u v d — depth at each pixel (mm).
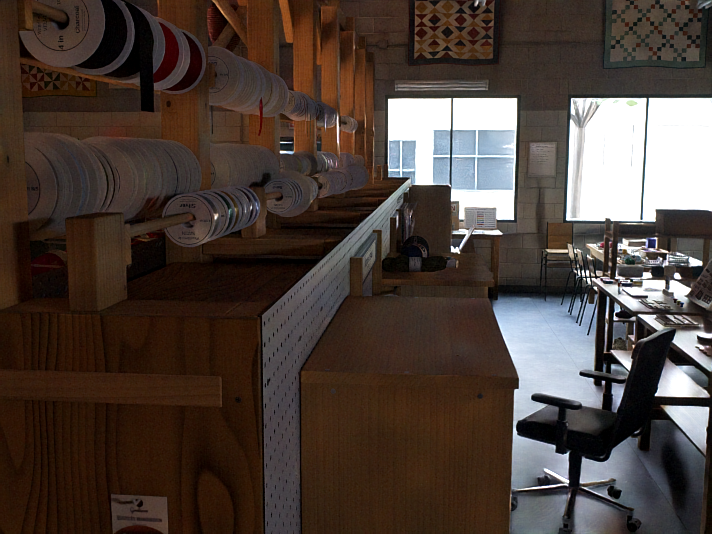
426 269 2794
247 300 1300
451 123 10353
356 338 1372
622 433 3697
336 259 1597
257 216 1643
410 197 5818
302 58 3319
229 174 1875
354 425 1168
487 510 1166
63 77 10606
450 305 1677
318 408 1170
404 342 1344
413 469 1168
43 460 936
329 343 1335
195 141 1721
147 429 916
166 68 1397
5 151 940
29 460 938
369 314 1580
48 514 945
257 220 1736
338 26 4138
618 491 4163
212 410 904
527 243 10377
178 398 904
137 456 922
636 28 9754
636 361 3484
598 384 6236
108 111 10709
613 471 4537
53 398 920
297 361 1149
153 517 929
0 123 928
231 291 1385
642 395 3762
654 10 9700
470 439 1153
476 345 1324
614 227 6362
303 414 1174
